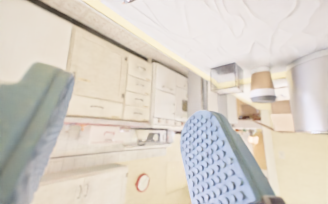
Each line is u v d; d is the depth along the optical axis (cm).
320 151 240.7
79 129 186.7
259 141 692.8
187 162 9.7
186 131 10.4
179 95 230.1
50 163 165.0
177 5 27.2
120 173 185.8
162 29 33.3
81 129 164.2
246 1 26.3
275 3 26.7
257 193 6.2
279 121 81.2
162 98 200.3
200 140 9.1
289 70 46.2
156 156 274.3
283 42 37.2
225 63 47.7
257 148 694.7
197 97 188.2
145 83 188.5
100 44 150.9
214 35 34.6
